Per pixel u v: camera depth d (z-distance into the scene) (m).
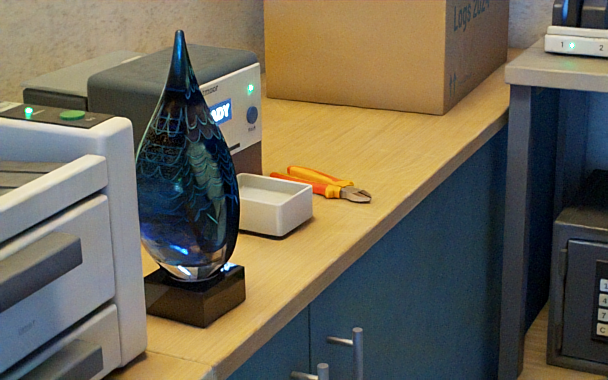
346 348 1.435
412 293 1.632
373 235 1.425
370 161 1.648
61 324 0.972
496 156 1.932
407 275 1.603
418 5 1.809
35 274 0.889
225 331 1.160
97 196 1.003
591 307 1.980
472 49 1.957
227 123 1.421
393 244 1.536
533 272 2.276
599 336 1.984
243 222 1.393
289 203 1.378
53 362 0.954
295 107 1.913
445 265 1.759
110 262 1.025
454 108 1.892
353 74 1.890
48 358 0.960
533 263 2.266
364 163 1.640
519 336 1.989
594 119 2.269
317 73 1.915
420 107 1.862
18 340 0.923
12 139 1.041
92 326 1.013
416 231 1.613
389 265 1.533
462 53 1.905
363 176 1.588
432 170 1.607
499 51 2.124
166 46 1.827
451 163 1.664
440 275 1.743
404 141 1.732
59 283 0.962
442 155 1.667
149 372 1.084
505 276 1.963
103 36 1.673
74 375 0.953
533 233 2.234
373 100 1.891
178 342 1.140
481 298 1.964
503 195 2.003
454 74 1.877
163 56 1.444
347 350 1.438
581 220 1.967
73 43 1.613
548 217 2.329
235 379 1.174
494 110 1.877
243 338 1.147
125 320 1.067
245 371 1.192
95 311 1.028
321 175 1.555
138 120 1.346
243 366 1.186
